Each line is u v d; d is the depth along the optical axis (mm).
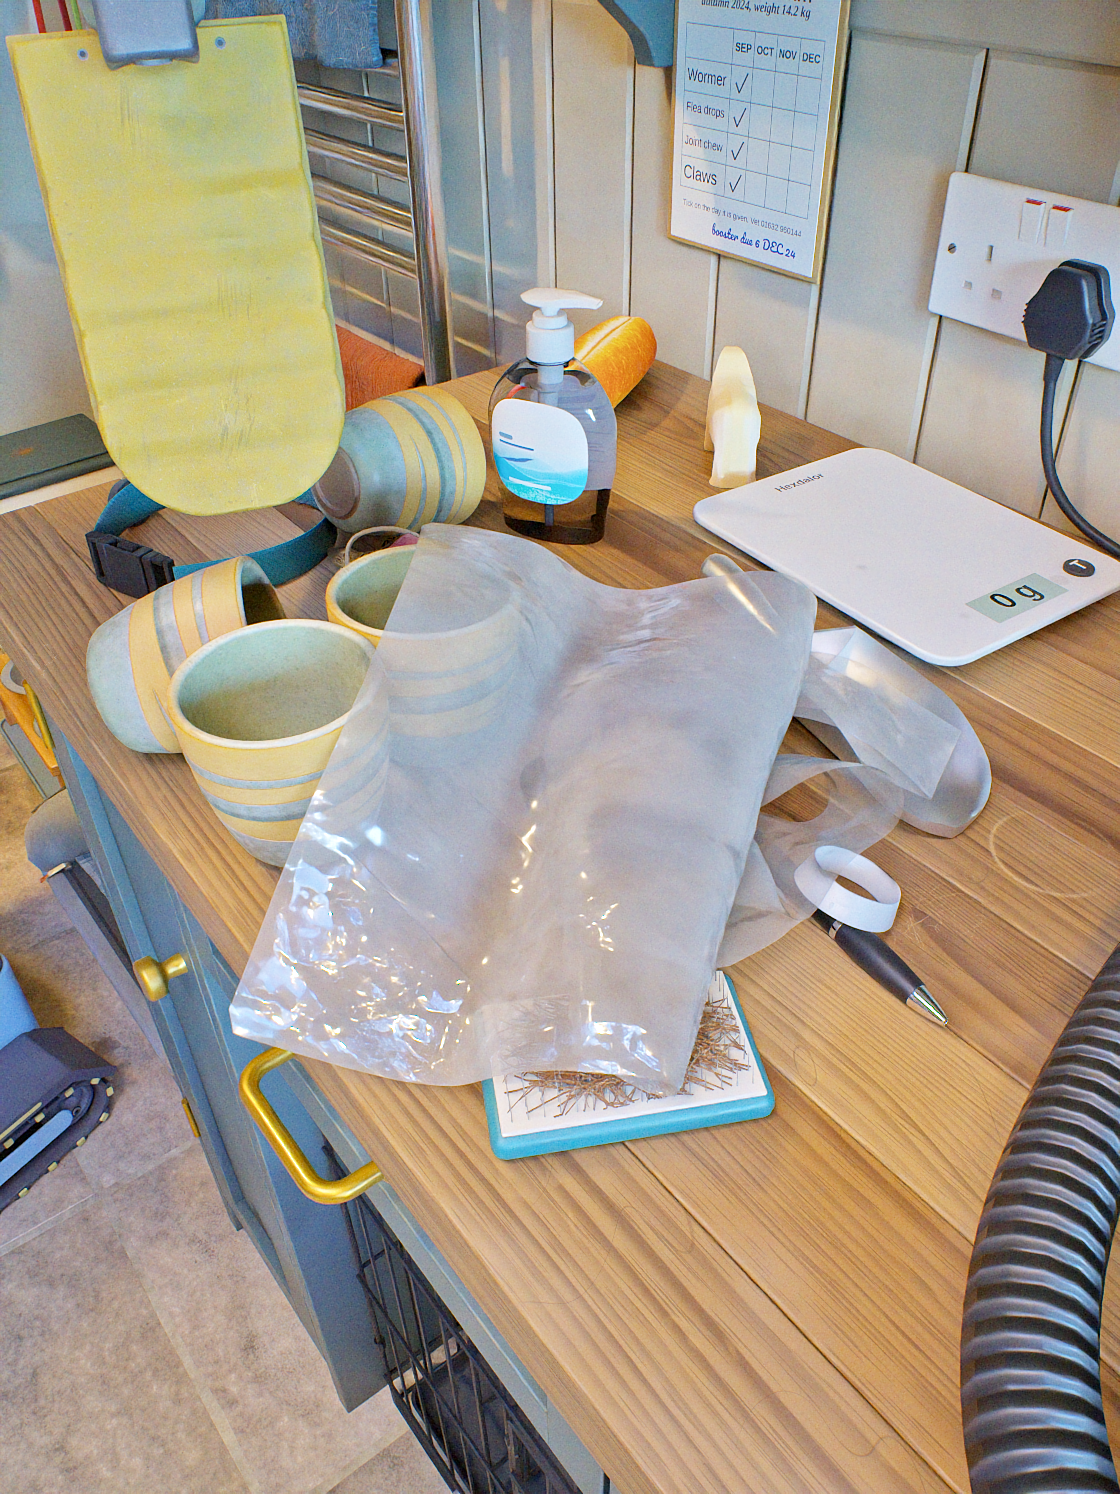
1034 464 743
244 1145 921
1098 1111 362
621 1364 340
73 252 397
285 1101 846
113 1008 1579
